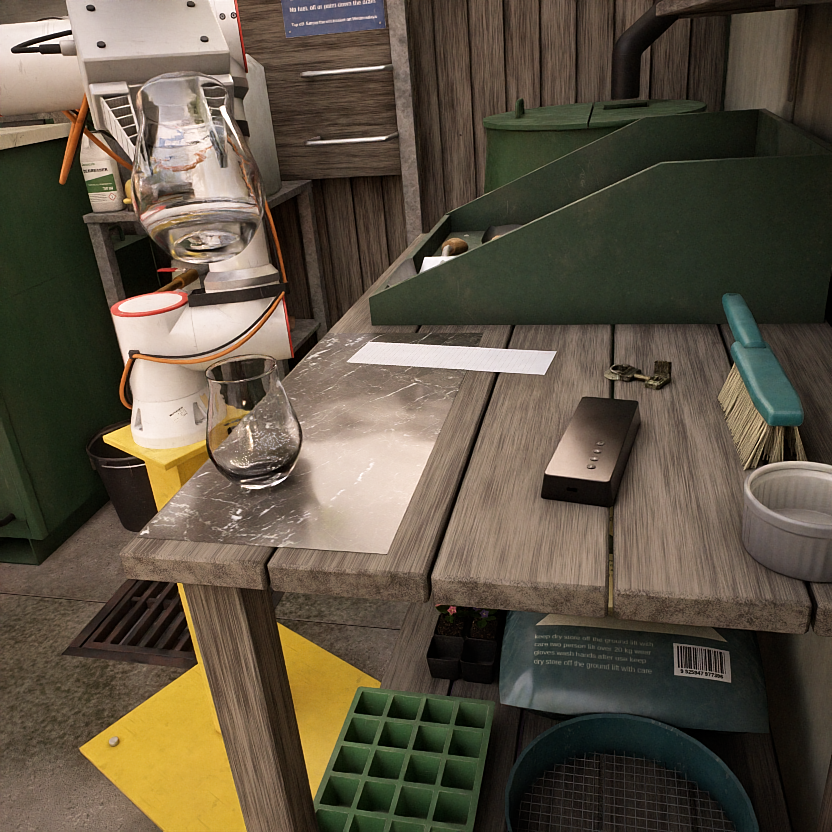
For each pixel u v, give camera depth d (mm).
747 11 1195
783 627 521
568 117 1785
